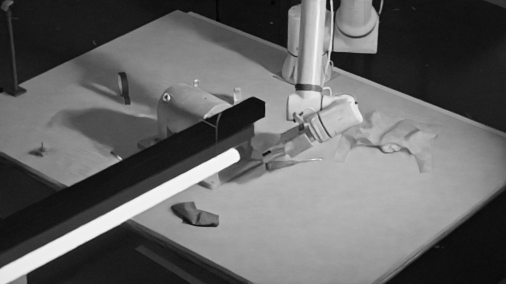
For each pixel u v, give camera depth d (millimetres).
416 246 4479
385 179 4830
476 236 5932
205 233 4539
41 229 2550
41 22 7740
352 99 4774
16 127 5135
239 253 4441
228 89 5396
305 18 4770
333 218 4618
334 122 4609
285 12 7118
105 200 2648
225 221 4600
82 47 7473
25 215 2529
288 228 4565
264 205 4685
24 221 2513
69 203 2579
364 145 5030
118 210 2718
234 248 4465
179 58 5623
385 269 4369
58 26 7697
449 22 7757
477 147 5021
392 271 4413
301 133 4636
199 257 4444
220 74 5504
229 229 4559
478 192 4759
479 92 7049
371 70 7253
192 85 4953
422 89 7074
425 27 7701
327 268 4372
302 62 4759
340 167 4898
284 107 5273
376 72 7234
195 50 5686
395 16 7823
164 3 7963
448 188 4781
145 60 5607
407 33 7635
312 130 4626
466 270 5717
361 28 5207
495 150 5003
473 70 7257
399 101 5317
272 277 4330
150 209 4661
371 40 5290
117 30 7655
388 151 4967
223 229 4559
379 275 4341
